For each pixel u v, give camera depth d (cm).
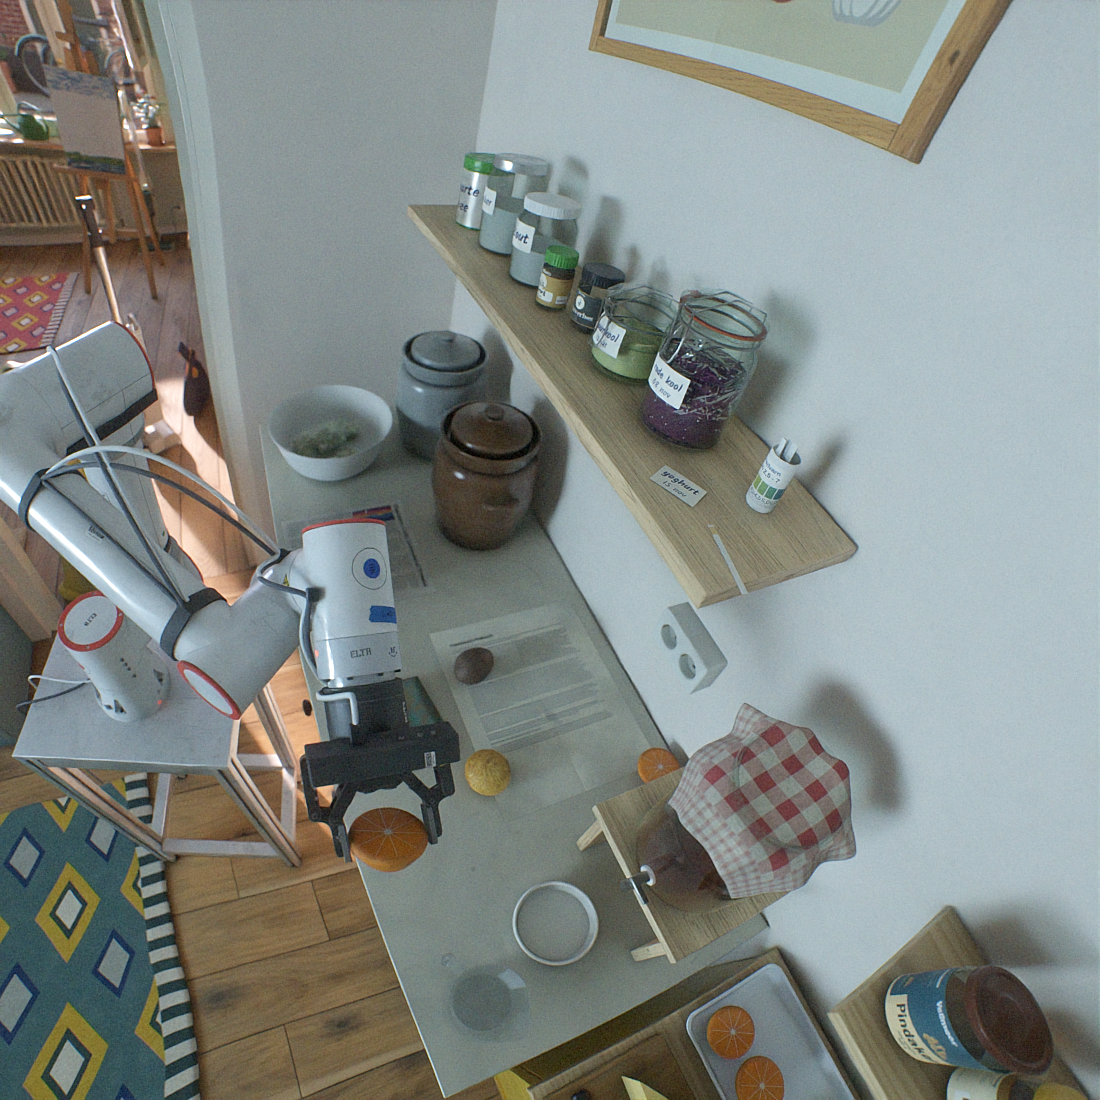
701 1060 66.6
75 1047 106.3
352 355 152.7
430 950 71.6
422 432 128.6
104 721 87.2
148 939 123.4
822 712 67.3
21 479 47.1
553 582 119.8
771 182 56.0
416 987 67.8
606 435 61.4
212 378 150.0
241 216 110.6
